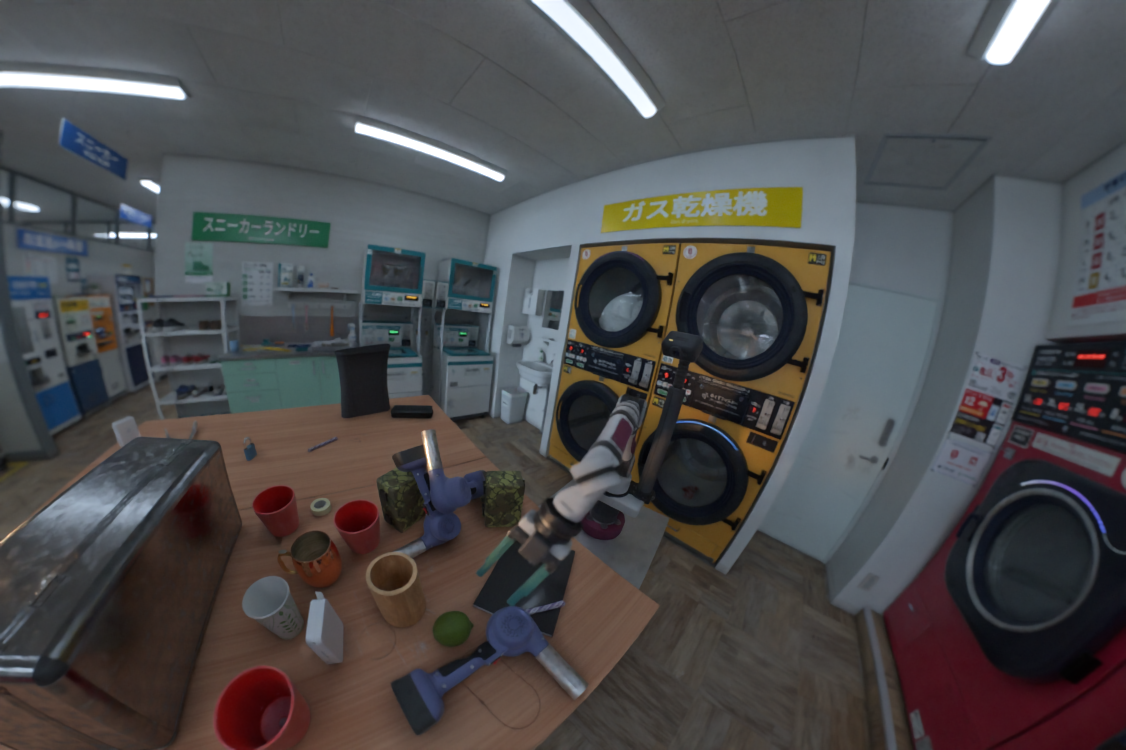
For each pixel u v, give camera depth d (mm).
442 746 159
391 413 1101
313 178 1571
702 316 1820
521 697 245
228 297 1295
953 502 419
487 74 804
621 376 1732
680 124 956
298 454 686
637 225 1517
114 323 1023
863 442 1001
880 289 879
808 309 874
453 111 1078
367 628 296
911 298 735
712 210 1144
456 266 2773
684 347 594
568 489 326
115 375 1059
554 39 595
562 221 2028
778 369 982
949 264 524
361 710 172
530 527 322
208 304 1281
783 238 905
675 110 868
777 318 1448
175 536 163
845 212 658
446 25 518
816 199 741
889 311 850
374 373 1070
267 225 1450
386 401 1152
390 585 369
